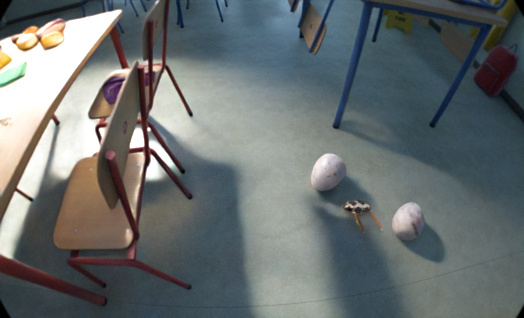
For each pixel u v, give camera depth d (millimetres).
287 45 1982
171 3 2695
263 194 1171
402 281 917
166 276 750
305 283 933
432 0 863
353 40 2093
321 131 1408
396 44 2117
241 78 1695
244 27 2188
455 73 1898
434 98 1642
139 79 556
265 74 1725
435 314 818
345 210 1112
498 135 1443
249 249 1017
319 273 956
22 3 2831
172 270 953
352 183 1208
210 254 1000
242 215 1107
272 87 1637
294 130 1410
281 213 1115
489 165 1277
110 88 1004
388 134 1406
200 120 1452
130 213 535
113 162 391
